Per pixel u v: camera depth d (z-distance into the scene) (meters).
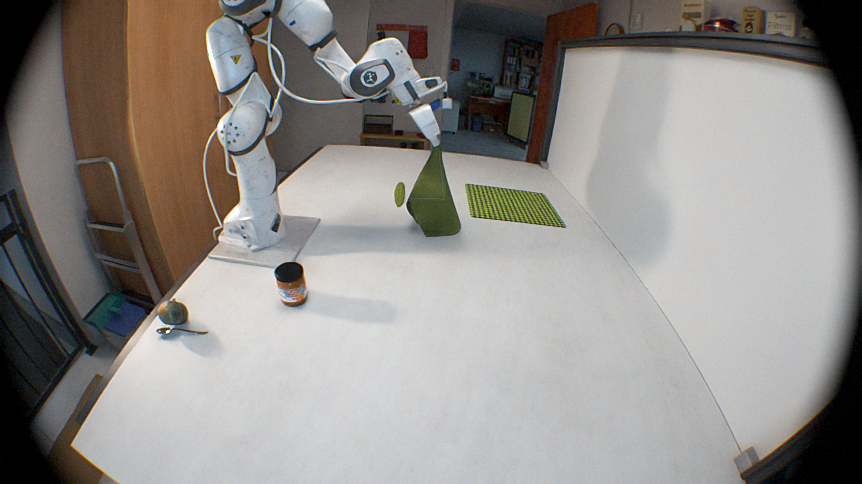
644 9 1.318
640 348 0.593
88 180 0.906
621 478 0.336
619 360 0.566
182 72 1.008
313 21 0.579
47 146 0.644
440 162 0.836
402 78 0.717
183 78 1.028
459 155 1.768
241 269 0.731
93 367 0.915
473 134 5.962
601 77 1.081
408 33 2.849
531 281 0.802
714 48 0.443
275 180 0.782
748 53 0.345
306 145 3.315
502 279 0.802
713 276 0.525
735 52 0.385
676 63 0.617
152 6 0.672
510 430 0.440
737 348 0.409
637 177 0.882
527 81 7.097
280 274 0.614
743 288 0.424
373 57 0.676
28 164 0.551
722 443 0.335
